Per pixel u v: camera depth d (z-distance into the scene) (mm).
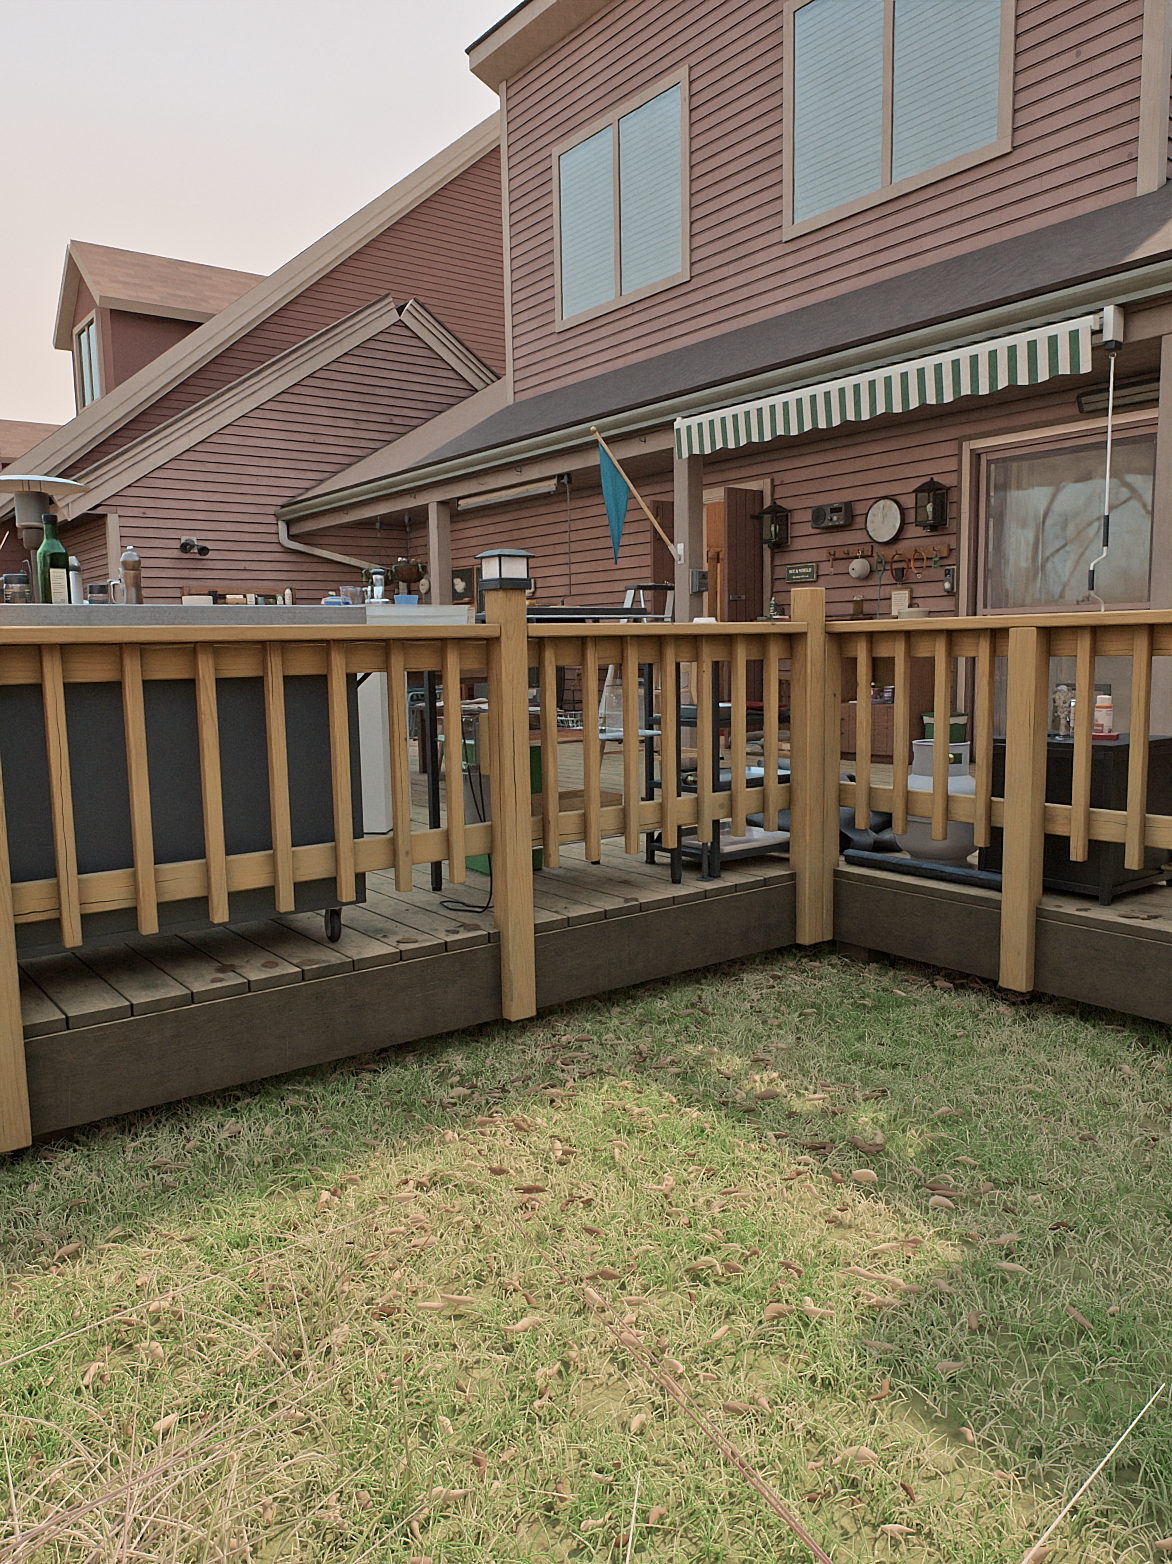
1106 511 5022
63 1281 2095
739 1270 2130
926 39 6935
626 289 9365
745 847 4080
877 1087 2986
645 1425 1731
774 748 3951
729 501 8472
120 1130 2849
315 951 3120
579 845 4696
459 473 9292
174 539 11734
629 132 9167
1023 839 3436
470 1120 2850
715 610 10216
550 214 10087
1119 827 3281
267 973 2917
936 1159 2571
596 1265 2155
